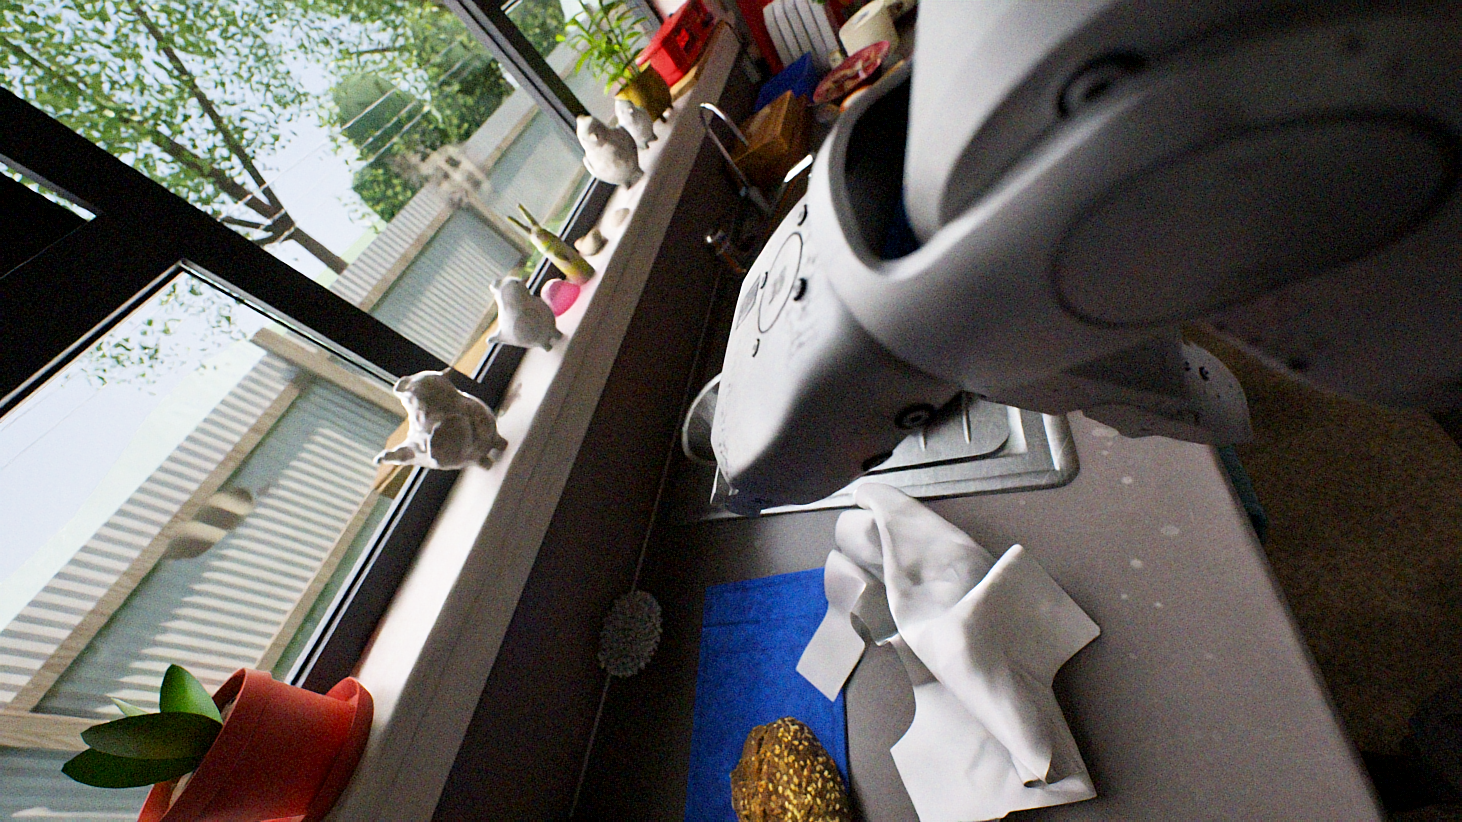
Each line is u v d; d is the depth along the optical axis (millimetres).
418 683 418
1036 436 448
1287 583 915
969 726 353
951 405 527
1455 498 850
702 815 442
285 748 360
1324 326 59
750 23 1443
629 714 558
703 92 1128
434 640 435
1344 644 837
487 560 487
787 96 1147
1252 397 1102
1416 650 790
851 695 425
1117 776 305
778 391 102
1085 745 321
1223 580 324
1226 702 295
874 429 101
